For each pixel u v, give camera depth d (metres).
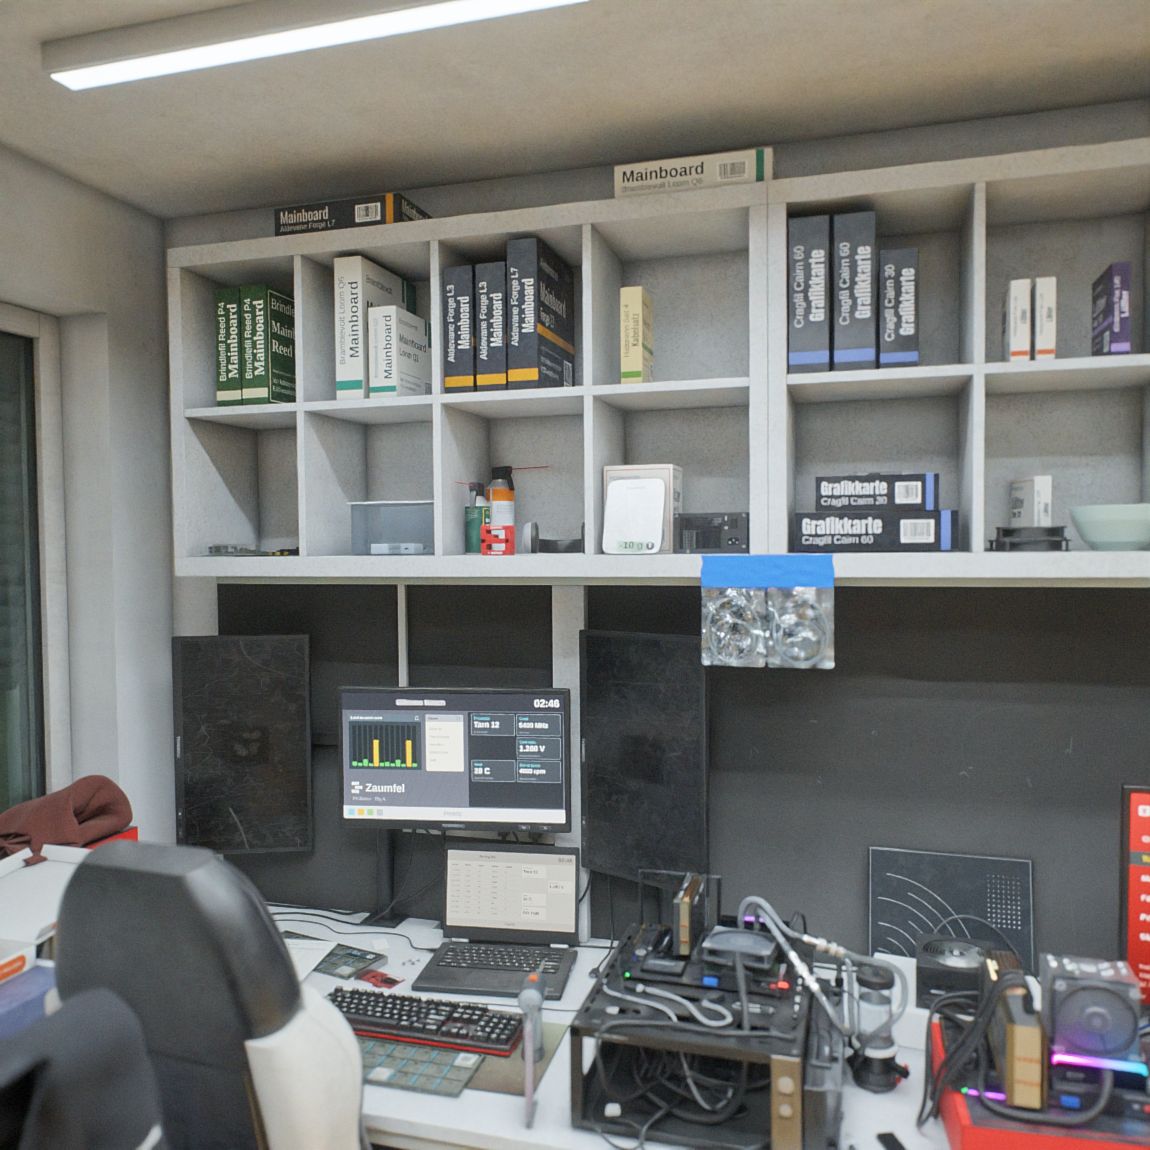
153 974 1.325
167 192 2.437
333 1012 1.388
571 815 2.260
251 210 2.565
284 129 2.074
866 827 2.168
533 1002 1.771
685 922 1.779
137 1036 1.077
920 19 1.659
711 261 2.222
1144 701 2.001
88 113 1.989
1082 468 2.020
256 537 2.575
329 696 2.543
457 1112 1.641
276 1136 1.327
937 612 2.109
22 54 1.749
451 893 2.316
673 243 2.141
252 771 2.460
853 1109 1.639
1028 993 1.474
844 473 2.156
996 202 1.899
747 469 2.216
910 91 1.925
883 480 1.871
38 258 2.240
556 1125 1.602
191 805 2.446
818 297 1.882
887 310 1.856
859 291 1.864
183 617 2.673
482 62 1.793
